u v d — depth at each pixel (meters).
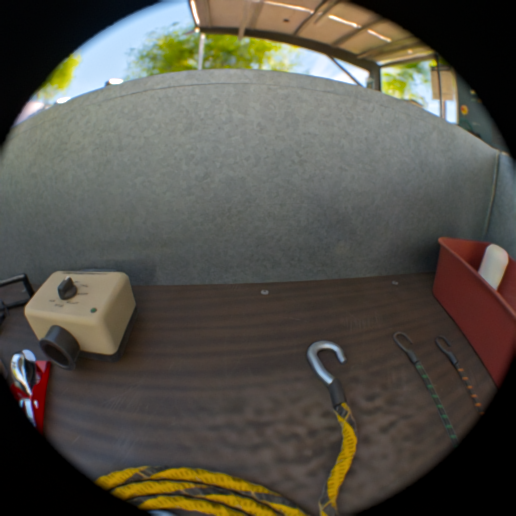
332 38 2.785
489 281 0.331
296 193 0.375
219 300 0.396
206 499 0.130
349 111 0.316
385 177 0.373
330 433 0.198
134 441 0.175
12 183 0.281
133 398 0.224
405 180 0.378
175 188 0.350
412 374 0.253
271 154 0.342
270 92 0.296
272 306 0.387
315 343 0.302
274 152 0.341
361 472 0.149
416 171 0.370
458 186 0.390
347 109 0.314
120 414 0.201
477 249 0.395
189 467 0.161
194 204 0.366
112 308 0.258
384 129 0.331
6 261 0.351
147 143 0.311
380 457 0.160
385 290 0.425
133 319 0.321
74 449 0.139
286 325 0.350
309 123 0.323
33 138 0.256
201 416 0.218
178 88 0.278
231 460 0.173
